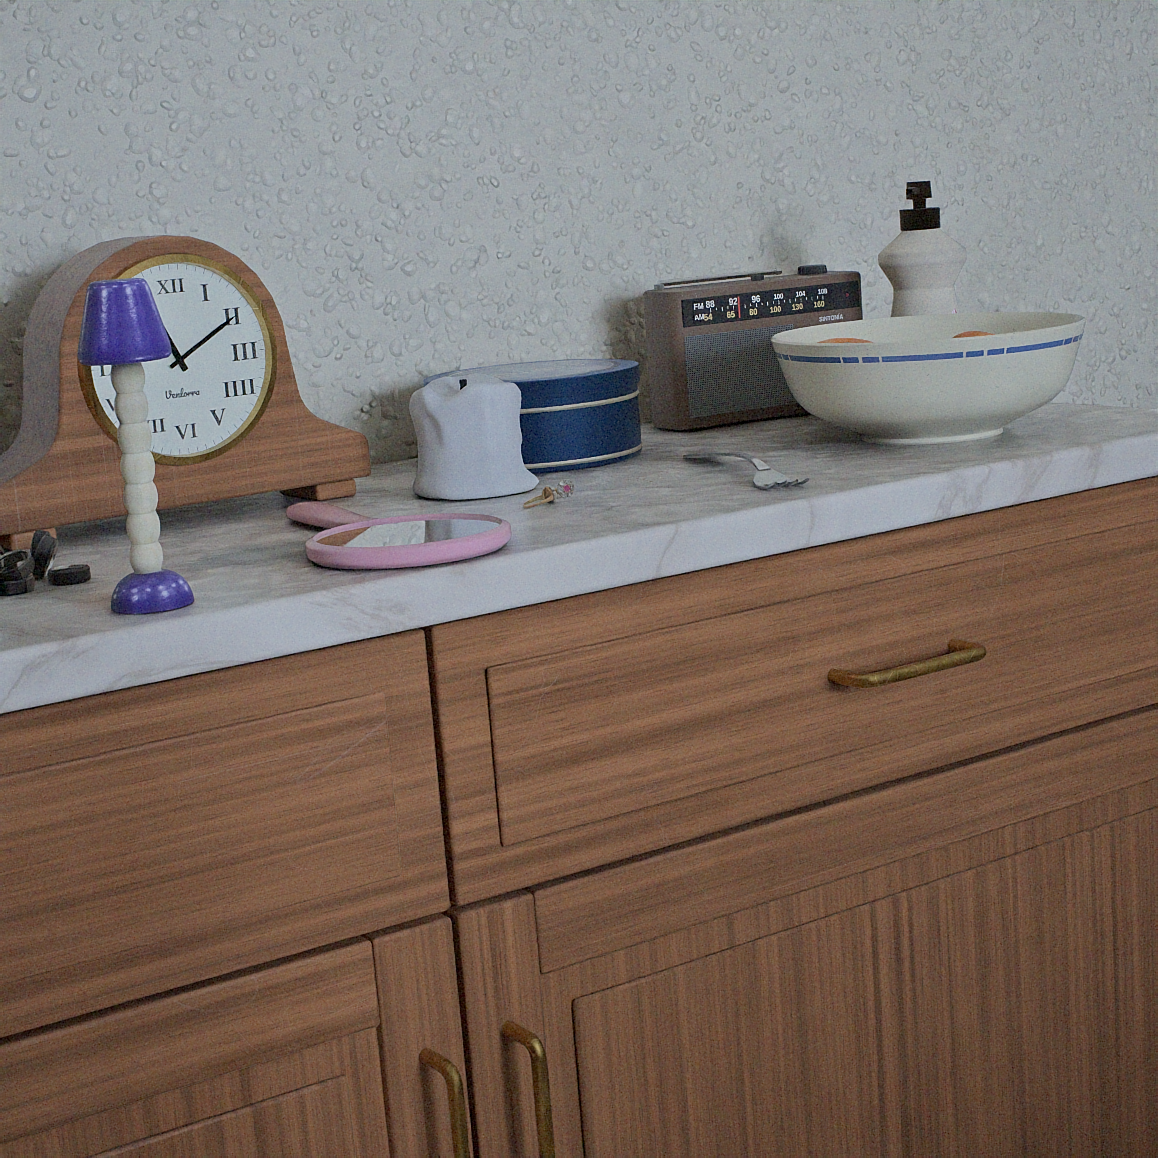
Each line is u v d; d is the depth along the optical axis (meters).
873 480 1.323
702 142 1.730
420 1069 1.177
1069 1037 1.475
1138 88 2.005
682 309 1.610
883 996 1.371
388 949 1.157
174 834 1.074
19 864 1.030
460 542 1.146
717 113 1.735
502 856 1.192
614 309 1.700
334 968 1.139
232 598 1.097
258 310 1.364
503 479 1.372
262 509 1.403
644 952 1.264
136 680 1.045
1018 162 1.928
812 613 1.293
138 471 1.071
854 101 1.814
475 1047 1.196
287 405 1.390
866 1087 1.371
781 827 1.303
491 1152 1.210
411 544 1.141
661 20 1.694
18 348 1.434
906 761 1.356
